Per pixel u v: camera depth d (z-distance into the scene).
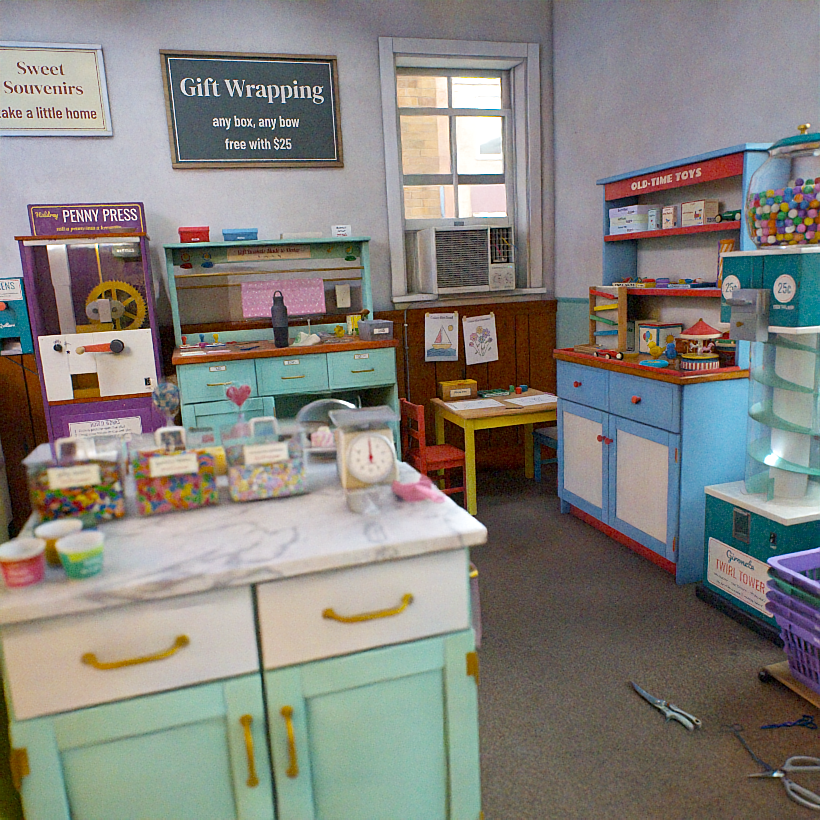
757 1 2.572
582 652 2.245
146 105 3.414
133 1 3.321
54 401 3.105
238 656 1.081
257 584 1.071
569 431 3.314
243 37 3.485
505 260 3.998
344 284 3.846
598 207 3.685
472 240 3.909
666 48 3.061
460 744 1.227
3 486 3.436
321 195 3.727
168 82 3.417
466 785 1.246
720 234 2.828
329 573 1.101
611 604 2.548
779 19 2.489
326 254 3.688
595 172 3.678
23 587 0.994
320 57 3.591
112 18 3.309
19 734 1.005
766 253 2.119
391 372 3.375
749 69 2.640
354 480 1.391
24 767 1.014
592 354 3.214
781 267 2.075
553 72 3.969
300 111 3.616
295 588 1.089
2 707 1.189
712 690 2.014
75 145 3.356
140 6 3.333
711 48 2.811
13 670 0.988
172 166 3.480
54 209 3.236
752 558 2.291
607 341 3.282
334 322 3.839
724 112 2.781
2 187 3.299
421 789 1.228
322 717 1.147
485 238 3.920
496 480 4.096
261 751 1.119
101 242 3.047
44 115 3.291
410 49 3.710
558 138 3.993
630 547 3.022
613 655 2.218
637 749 1.787
